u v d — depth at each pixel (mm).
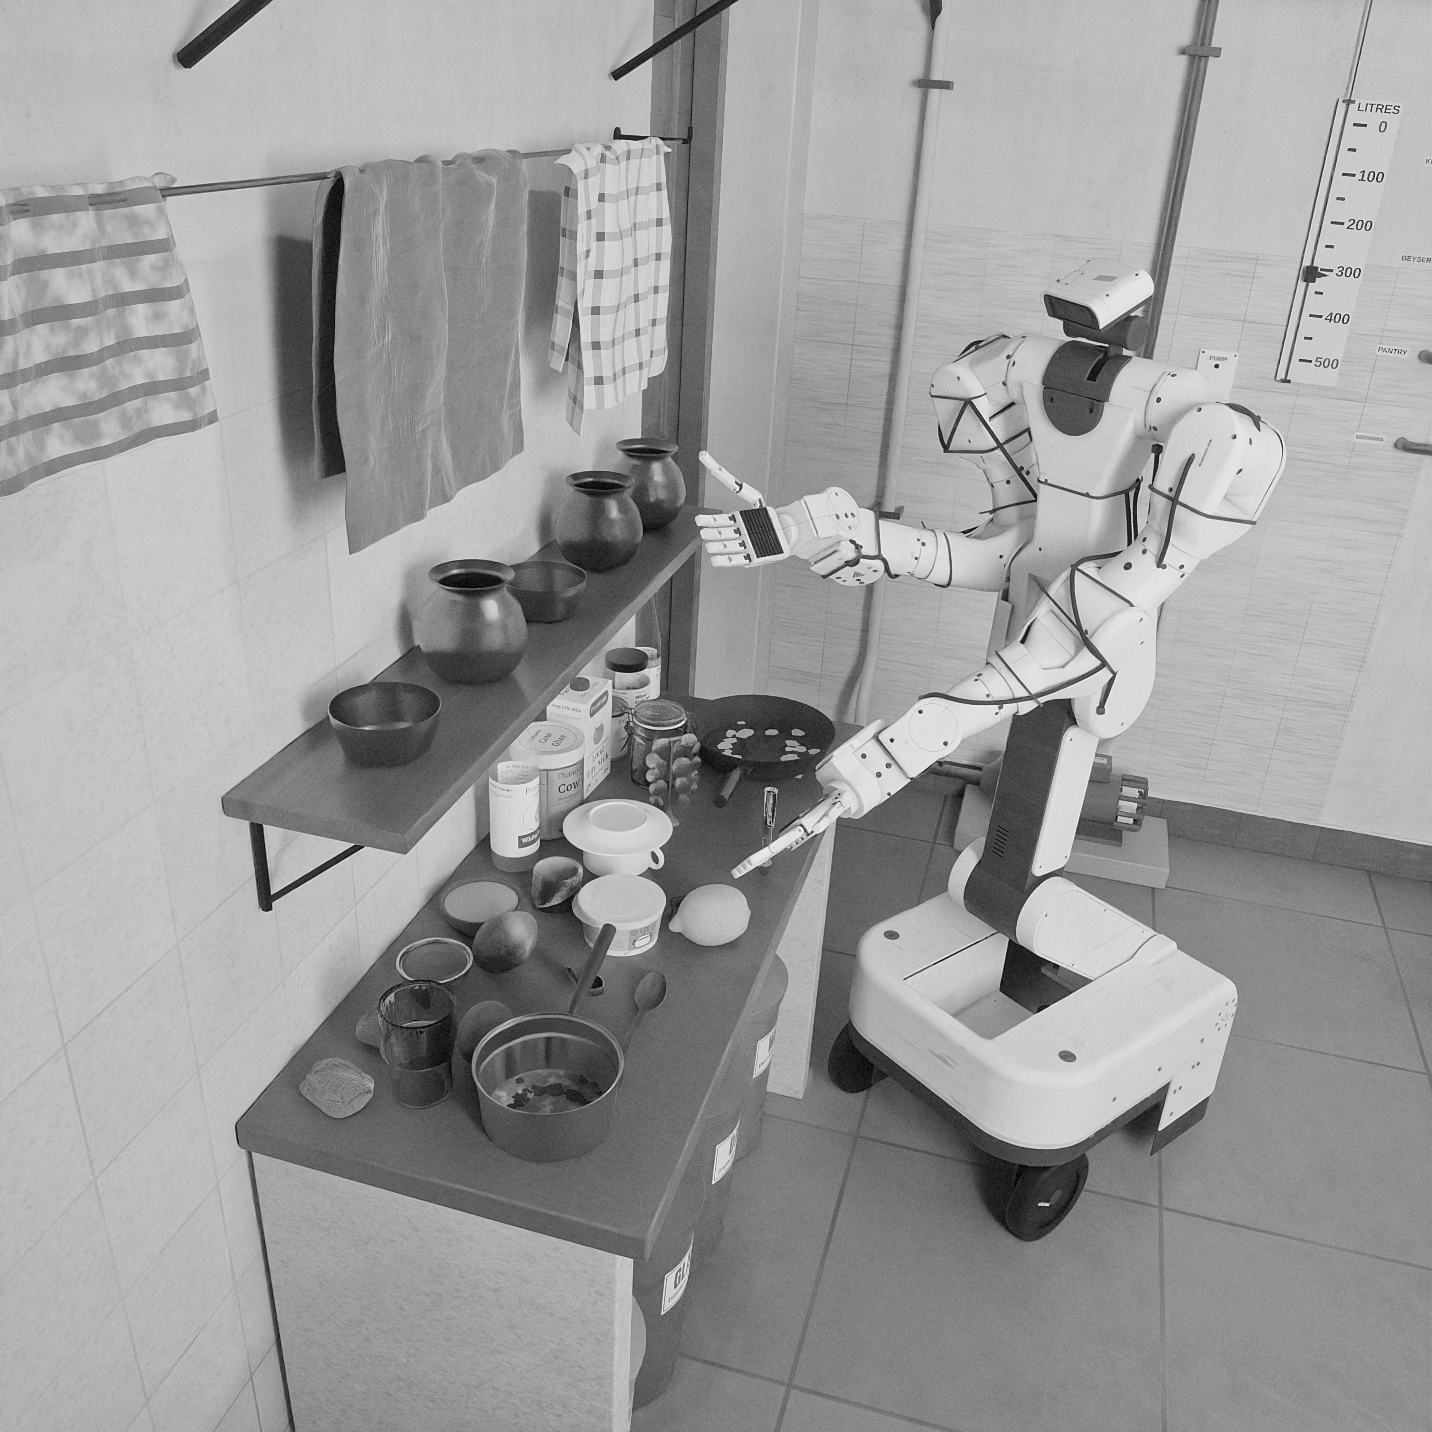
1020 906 2142
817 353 3270
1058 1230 2279
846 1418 1933
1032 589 2011
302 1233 1379
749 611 3419
